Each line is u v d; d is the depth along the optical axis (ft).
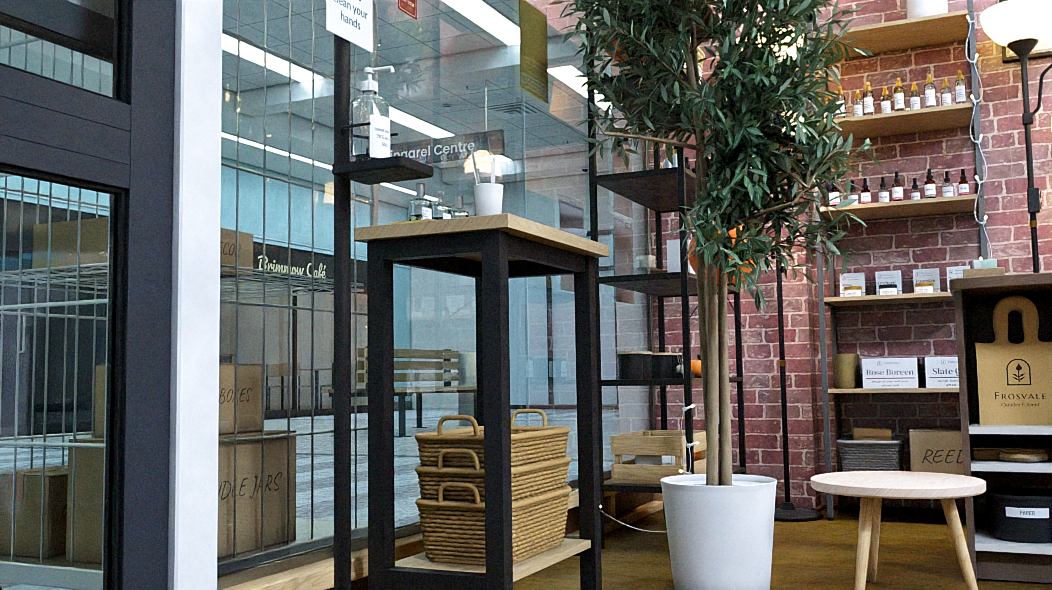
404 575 6.475
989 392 8.658
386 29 31.187
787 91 7.409
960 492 7.318
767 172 7.854
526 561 6.749
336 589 5.912
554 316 54.024
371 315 6.726
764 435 12.909
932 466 11.528
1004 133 12.298
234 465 7.006
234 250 7.847
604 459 21.055
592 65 10.605
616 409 51.851
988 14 11.749
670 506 8.028
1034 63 12.209
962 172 11.677
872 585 8.242
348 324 6.061
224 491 7.009
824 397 11.989
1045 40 12.123
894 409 12.622
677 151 10.124
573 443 26.214
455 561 6.715
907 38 12.436
